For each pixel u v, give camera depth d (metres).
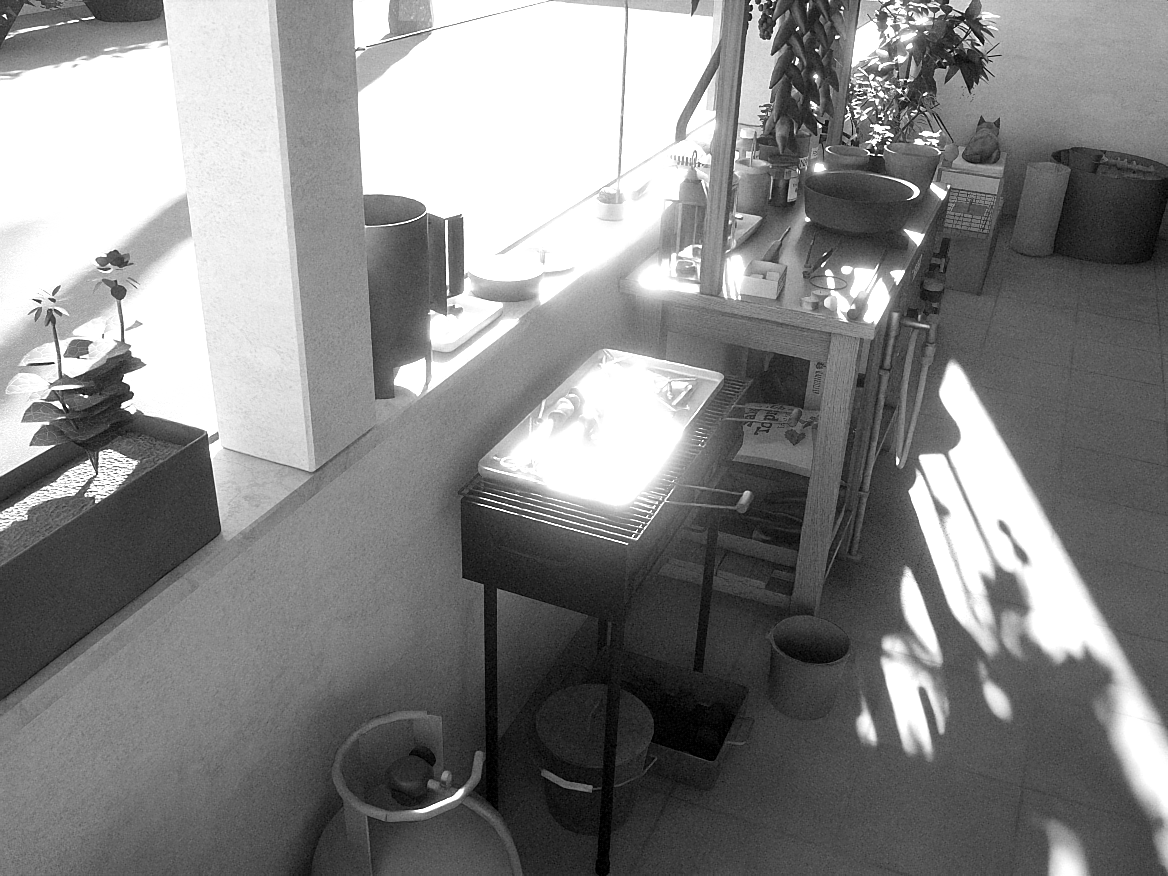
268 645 1.474
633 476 1.810
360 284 1.490
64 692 1.134
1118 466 3.507
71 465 1.268
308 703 1.602
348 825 1.494
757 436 3.101
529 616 2.367
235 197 1.337
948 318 4.557
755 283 2.330
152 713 1.280
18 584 1.071
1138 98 5.412
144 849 1.319
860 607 2.816
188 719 1.346
